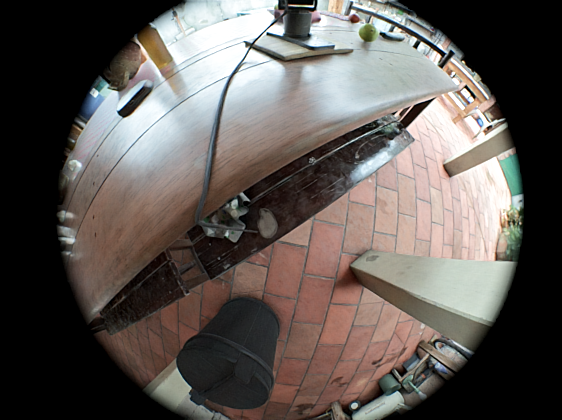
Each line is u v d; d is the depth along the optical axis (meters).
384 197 0.946
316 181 0.489
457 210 0.926
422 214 0.920
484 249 0.823
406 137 0.542
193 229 0.457
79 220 0.120
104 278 0.102
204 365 0.281
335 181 0.490
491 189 0.999
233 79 0.165
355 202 0.941
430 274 0.308
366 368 0.666
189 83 0.172
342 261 0.864
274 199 0.477
